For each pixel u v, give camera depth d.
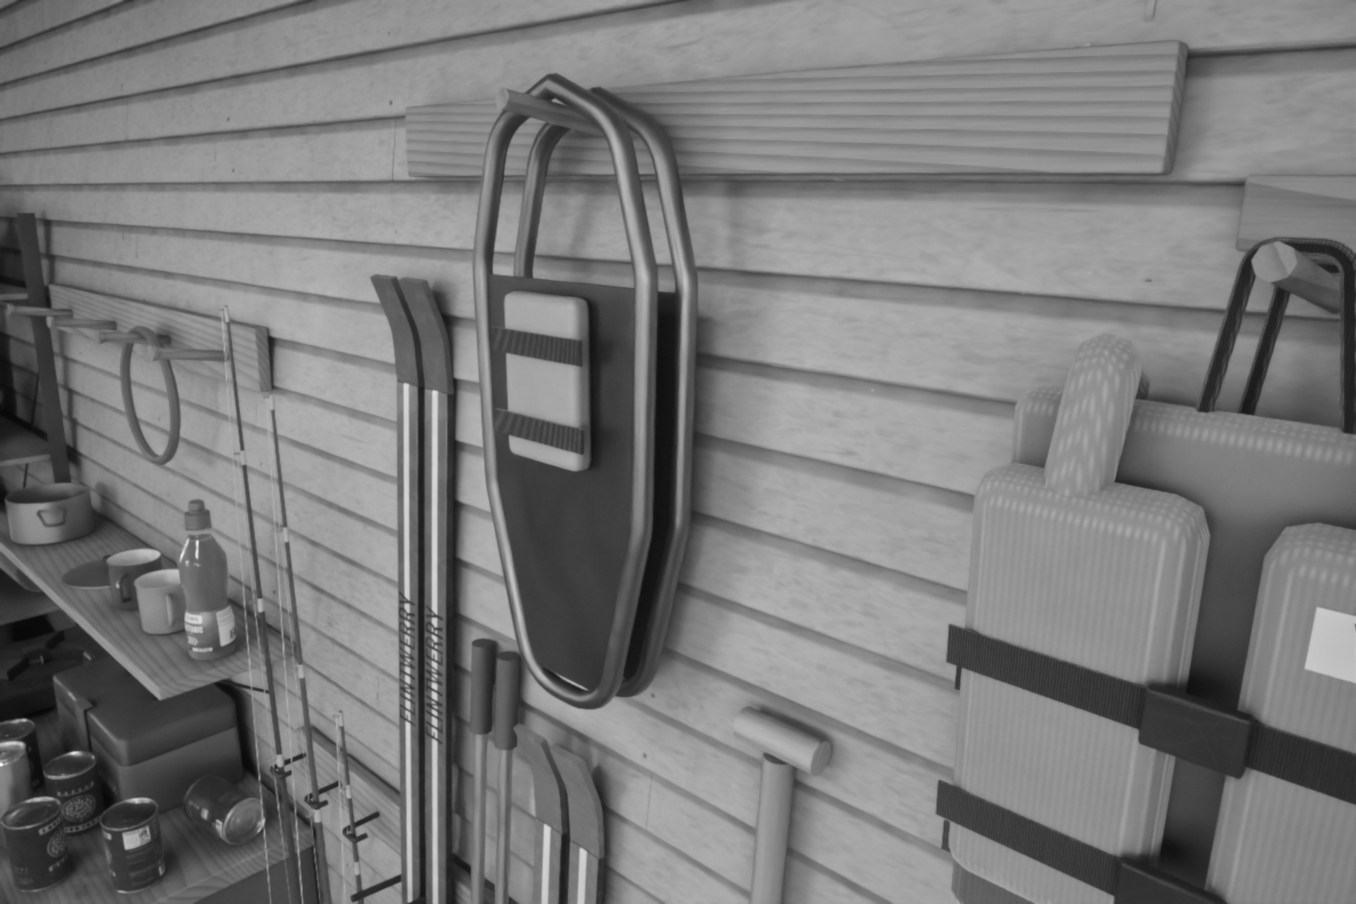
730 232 0.765
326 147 1.160
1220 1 0.513
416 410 1.095
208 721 1.582
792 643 0.799
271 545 1.462
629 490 0.763
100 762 1.567
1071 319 0.601
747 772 0.861
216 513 1.591
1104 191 0.575
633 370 0.727
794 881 0.843
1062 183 0.591
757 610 0.811
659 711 0.918
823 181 0.701
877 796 0.762
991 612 0.482
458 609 1.128
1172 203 0.550
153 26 1.436
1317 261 0.469
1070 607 0.452
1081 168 0.554
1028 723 0.482
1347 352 0.400
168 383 1.453
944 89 0.601
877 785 0.761
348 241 1.155
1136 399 0.469
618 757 0.985
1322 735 0.390
